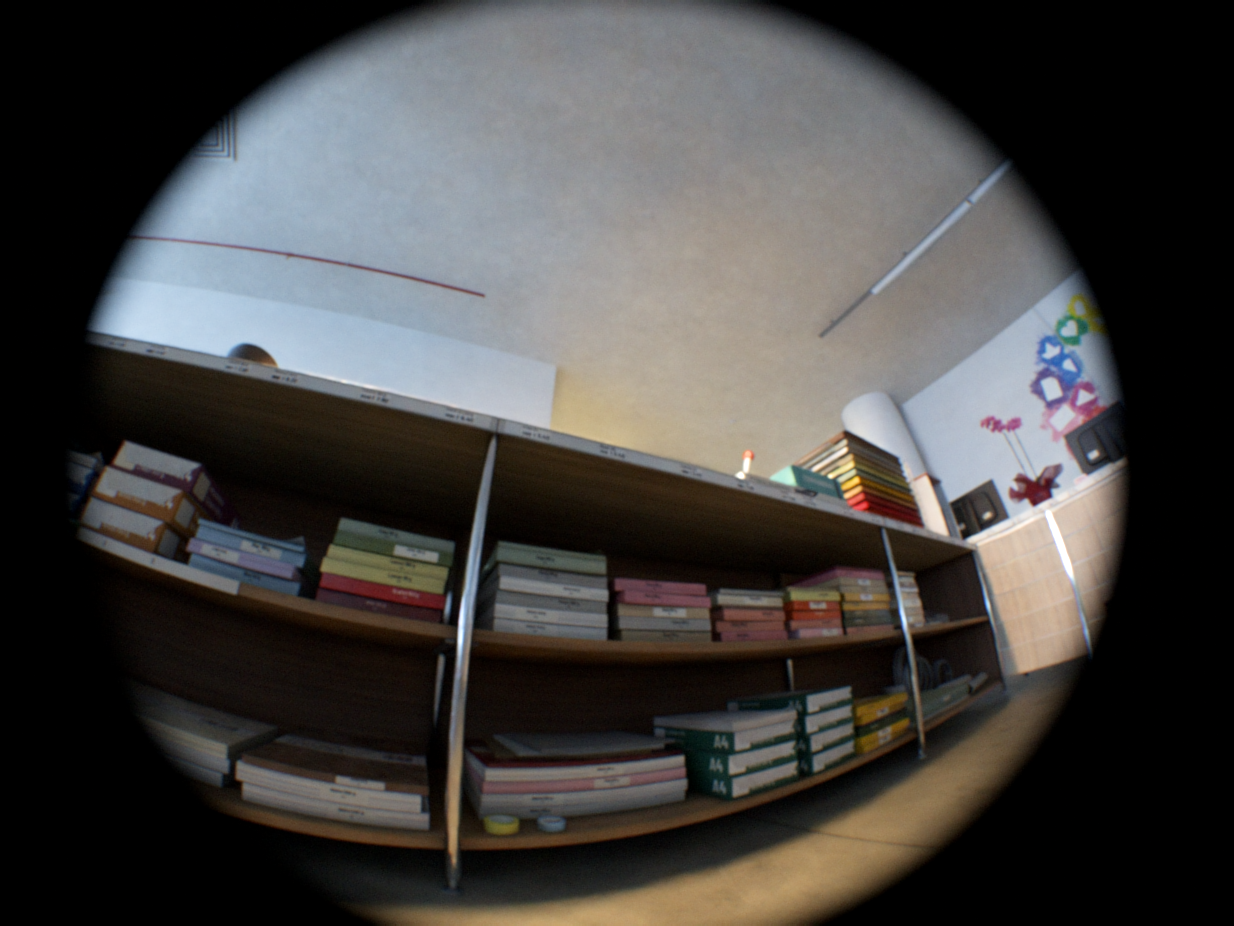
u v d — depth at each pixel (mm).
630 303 4182
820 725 786
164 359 529
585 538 1303
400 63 1824
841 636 937
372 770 490
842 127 2213
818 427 6054
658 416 5947
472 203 3092
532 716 1038
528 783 583
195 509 545
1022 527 1414
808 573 1760
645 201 3114
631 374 5180
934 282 3426
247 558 512
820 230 3177
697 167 2780
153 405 653
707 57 1888
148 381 579
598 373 5173
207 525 498
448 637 592
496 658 1036
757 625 874
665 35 1756
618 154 2714
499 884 401
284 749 464
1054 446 3048
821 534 1299
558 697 1098
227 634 781
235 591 469
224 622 792
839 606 1028
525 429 816
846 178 2637
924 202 2631
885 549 1210
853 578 1090
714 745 728
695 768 740
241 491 981
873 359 4643
